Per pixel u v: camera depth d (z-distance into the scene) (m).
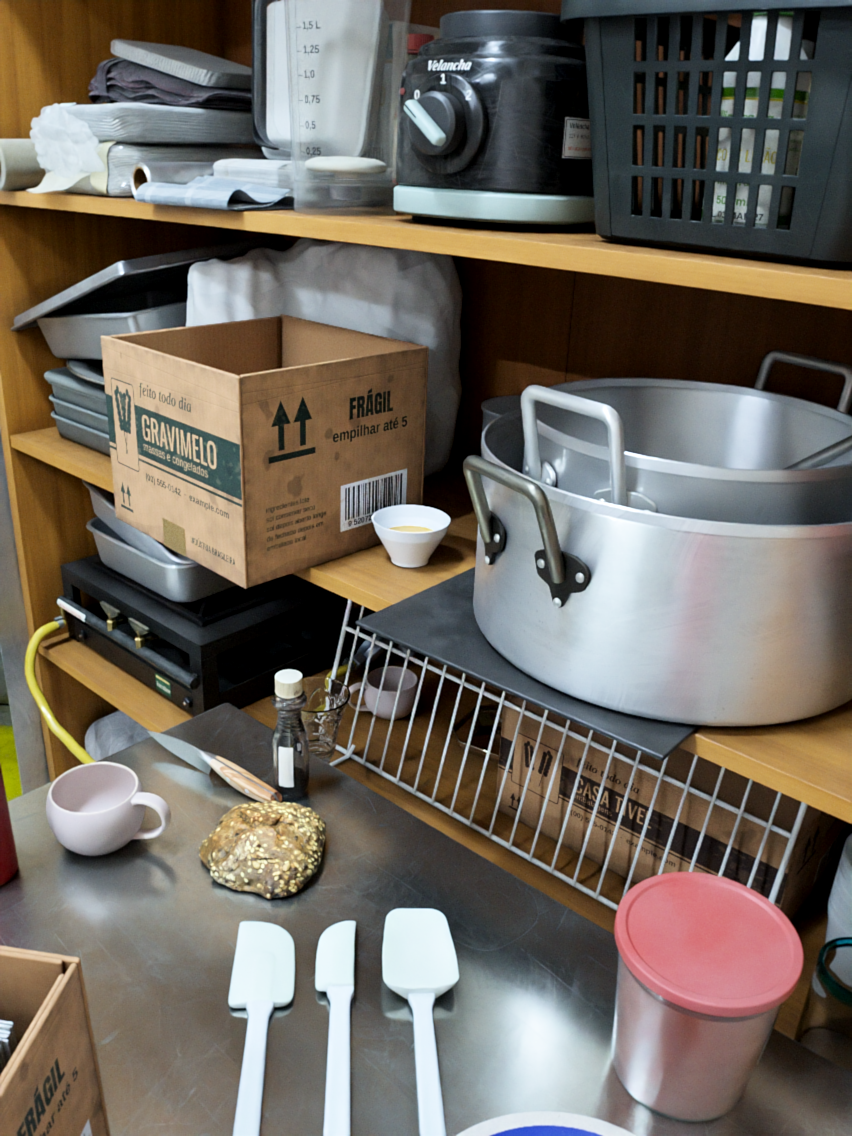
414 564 1.110
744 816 1.043
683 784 1.089
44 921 0.813
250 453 0.992
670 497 0.781
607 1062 0.705
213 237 1.722
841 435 0.950
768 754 0.788
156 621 1.489
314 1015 0.737
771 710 0.805
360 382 1.070
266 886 0.848
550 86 0.821
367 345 1.195
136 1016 0.727
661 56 1.125
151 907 0.835
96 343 1.399
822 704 0.824
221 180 1.130
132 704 1.525
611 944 0.816
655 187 0.874
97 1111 0.585
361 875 0.885
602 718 0.822
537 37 0.831
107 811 0.861
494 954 0.801
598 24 0.731
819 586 0.765
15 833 0.916
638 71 0.724
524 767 1.259
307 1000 0.750
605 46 0.734
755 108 0.698
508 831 1.274
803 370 1.117
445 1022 0.735
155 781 1.002
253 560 1.039
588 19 0.738
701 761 1.142
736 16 1.054
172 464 1.087
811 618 0.776
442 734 1.482
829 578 0.765
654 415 1.071
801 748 0.797
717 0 0.648
